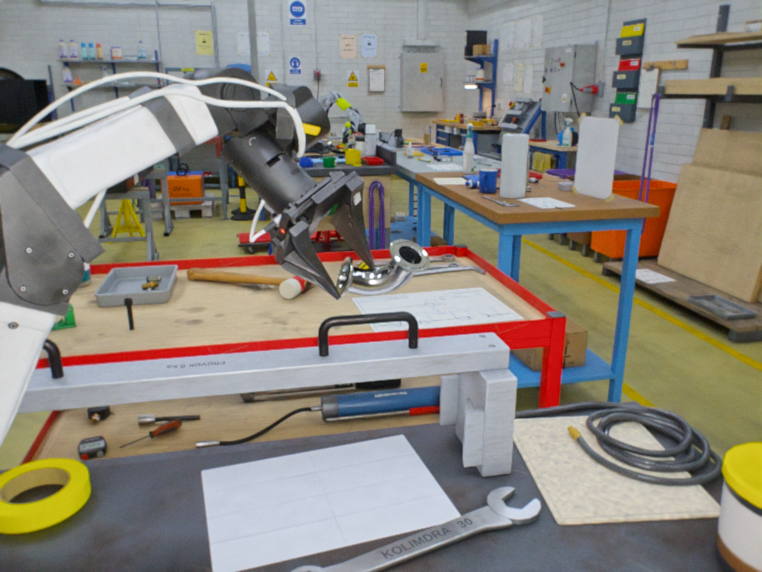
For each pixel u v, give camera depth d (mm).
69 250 578
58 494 788
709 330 3602
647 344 3403
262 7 8555
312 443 948
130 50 8371
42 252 564
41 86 5784
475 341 871
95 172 597
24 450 2400
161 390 764
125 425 1493
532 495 827
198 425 1494
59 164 572
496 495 812
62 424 1497
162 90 617
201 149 8911
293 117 698
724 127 4289
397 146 4646
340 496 824
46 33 8115
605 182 2473
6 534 754
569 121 5721
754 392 2865
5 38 8037
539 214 2315
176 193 6627
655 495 820
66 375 766
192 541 742
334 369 804
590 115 6057
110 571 696
